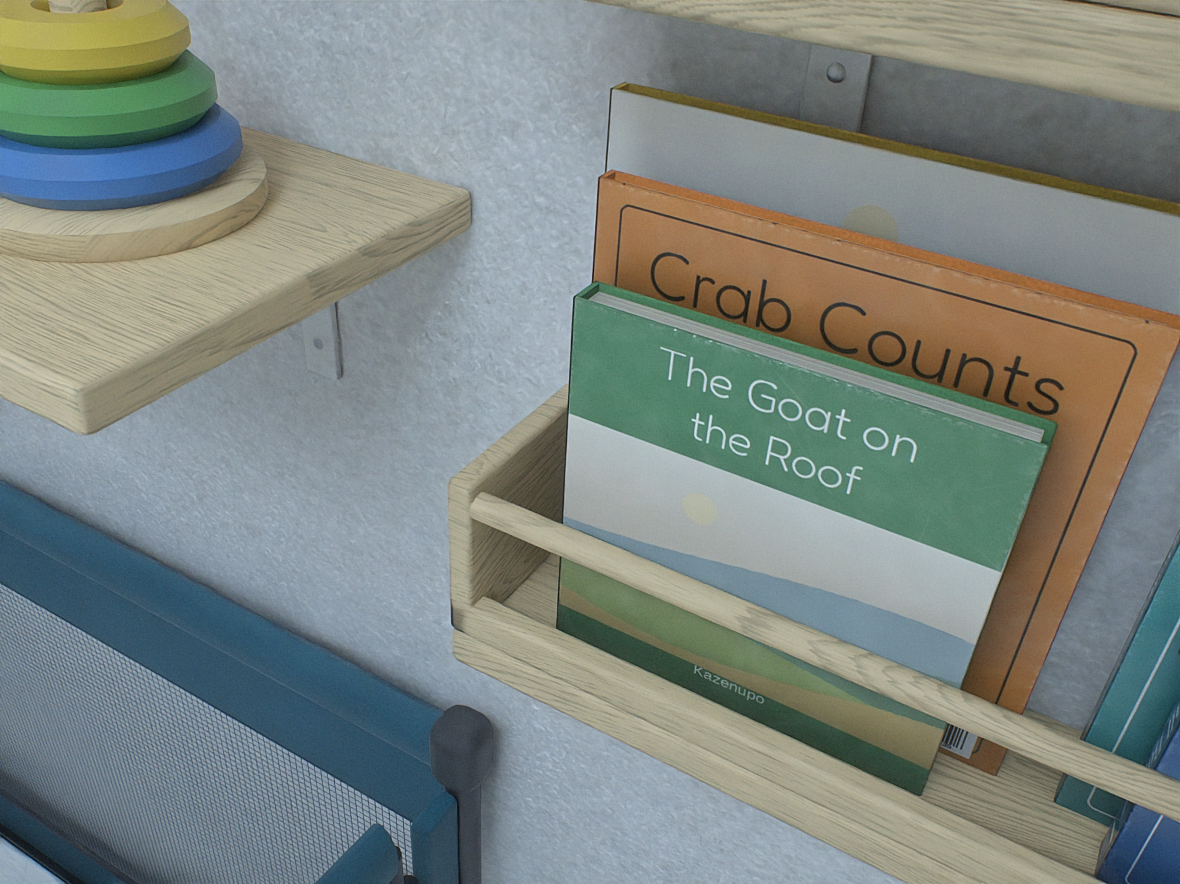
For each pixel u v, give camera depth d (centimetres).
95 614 79.9
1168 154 33.0
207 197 41.0
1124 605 41.0
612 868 67.6
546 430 46.4
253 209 42.8
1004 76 25.2
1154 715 37.0
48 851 114.7
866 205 35.9
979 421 33.1
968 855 37.6
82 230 38.4
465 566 44.4
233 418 65.4
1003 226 33.9
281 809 80.1
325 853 88.4
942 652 37.1
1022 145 35.0
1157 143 33.0
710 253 37.3
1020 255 34.1
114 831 112.5
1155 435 37.3
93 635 81.9
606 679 43.2
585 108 42.7
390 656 69.1
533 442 45.6
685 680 44.6
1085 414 33.2
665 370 37.5
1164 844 36.2
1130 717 37.5
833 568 37.8
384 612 67.0
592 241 45.6
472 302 50.8
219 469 68.9
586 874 69.5
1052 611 37.1
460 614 46.1
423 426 56.8
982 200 33.9
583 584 45.0
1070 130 34.1
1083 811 40.5
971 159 34.5
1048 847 39.5
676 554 41.4
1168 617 35.0
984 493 33.4
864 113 37.1
